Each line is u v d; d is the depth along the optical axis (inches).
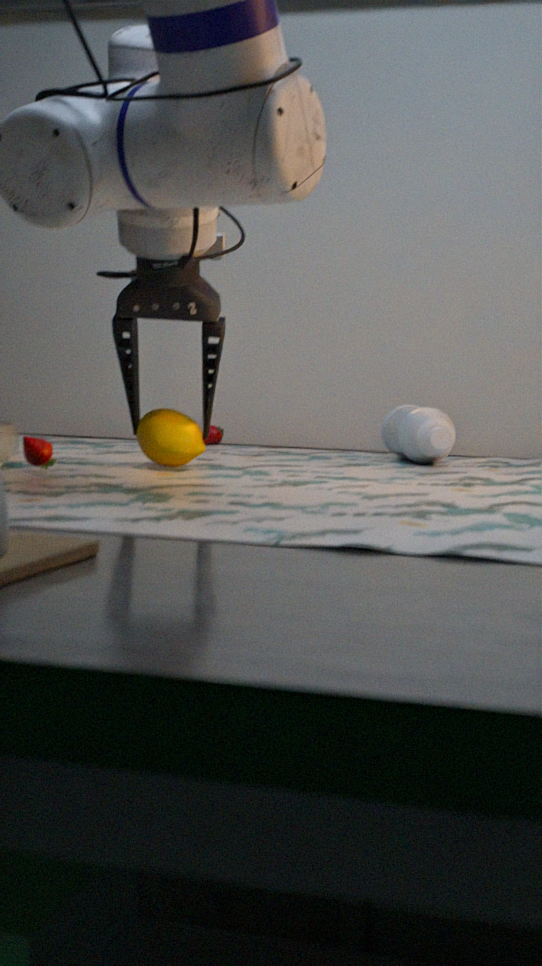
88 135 38.39
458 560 27.27
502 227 64.51
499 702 15.26
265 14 35.94
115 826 16.88
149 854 16.78
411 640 18.71
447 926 75.17
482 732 15.07
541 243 64.05
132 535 29.51
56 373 71.68
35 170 38.91
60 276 71.19
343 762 15.56
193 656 17.15
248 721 15.86
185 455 50.07
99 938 47.17
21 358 72.20
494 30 63.93
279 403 68.31
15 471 45.94
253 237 68.04
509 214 64.37
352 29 65.83
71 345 71.32
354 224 66.53
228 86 36.13
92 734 16.44
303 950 67.10
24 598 21.01
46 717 16.60
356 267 66.66
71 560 24.75
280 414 68.34
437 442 54.86
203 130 36.94
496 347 65.02
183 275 46.86
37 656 16.83
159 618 19.71
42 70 70.60
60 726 16.56
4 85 71.27
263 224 67.84
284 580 23.79
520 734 14.95
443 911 15.76
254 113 36.36
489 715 15.04
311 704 15.62
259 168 36.80
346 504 38.17
